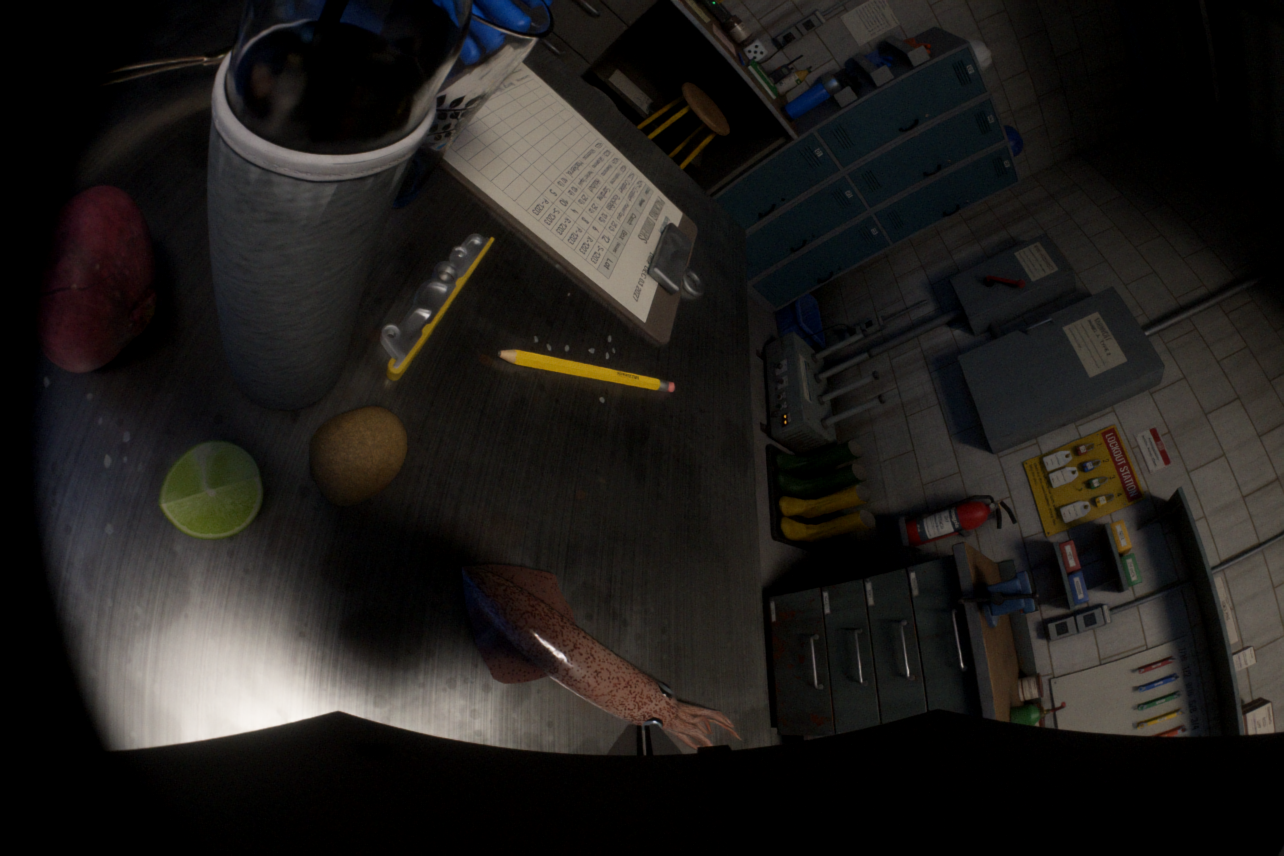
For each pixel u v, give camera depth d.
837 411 2.609
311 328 0.093
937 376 2.287
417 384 0.188
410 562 0.155
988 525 1.798
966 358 2.035
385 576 0.141
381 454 0.131
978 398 1.913
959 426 2.091
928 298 2.538
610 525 0.271
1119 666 1.178
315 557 0.114
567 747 0.176
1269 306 1.194
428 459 0.182
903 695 1.129
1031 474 1.758
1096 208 2.010
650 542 0.293
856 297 2.917
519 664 0.172
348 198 0.067
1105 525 1.330
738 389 0.472
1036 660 1.409
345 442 0.116
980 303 2.101
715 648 0.299
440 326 0.210
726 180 1.834
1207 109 1.318
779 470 2.151
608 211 0.381
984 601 1.044
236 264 0.054
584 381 0.298
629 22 1.159
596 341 0.321
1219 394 1.297
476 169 0.254
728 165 1.873
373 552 0.140
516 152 0.296
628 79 1.792
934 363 2.332
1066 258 2.041
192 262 0.074
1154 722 0.964
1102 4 1.327
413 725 0.119
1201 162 1.594
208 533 0.068
